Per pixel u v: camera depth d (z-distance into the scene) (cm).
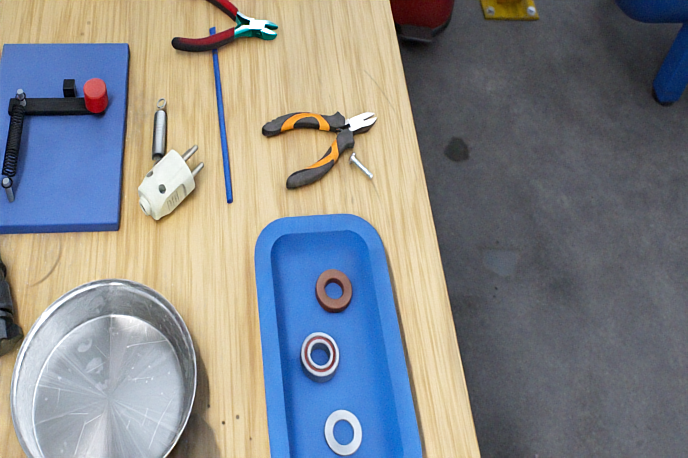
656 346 174.7
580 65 221.8
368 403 63.3
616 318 177.9
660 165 203.7
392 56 85.5
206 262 69.8
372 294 66.9
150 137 77.0
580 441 161.5
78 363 62.5
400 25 221.5
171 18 86.3
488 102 211.5
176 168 70.6
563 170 200.4
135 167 74.9
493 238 187.4
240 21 86.2
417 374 65.4
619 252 187.9
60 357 62.6
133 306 64.4
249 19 85.6
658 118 212.8
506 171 198.9
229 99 80.5
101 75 79.3
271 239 68.6
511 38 225.8
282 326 65.5
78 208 70.4
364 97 82.0
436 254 72.0
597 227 191.4
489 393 165.8
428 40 216.3
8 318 62.9
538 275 182.7
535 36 227.0
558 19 231.7
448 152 200.8
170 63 82.6
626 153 205.1
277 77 82.6
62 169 72.6
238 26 85.1
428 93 211.7
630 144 206.9
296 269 69.5
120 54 81.1
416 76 214.8
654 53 226.7
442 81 214.5
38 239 69.8
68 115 76.2
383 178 76.3
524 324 175.4
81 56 80.5
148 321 64.6
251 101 80.5
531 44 225.0
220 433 61.5
